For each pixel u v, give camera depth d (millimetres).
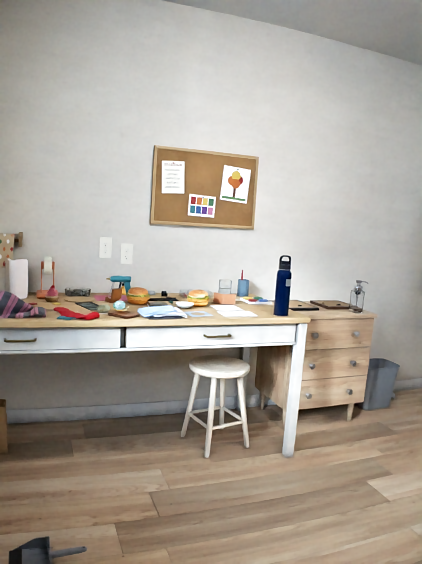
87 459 2255
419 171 3274
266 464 2336
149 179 2621
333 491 2106
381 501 2028
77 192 2496
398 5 2282
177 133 2632
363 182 3118
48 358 2580
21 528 1678
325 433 2730
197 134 2673
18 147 2351
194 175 2693
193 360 2503
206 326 2154
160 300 2478
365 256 3217
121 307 2071
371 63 3000
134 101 2520
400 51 2935
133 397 2792
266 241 2934
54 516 1779
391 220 3249
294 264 3029
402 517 1904
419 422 2932
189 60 2585
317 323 2658
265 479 2191
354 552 1675
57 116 2393
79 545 1625
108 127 2495
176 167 2648
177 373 2866
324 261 3105
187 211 2713
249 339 2242
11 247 2318
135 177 2592
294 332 2323
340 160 3029
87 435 2509
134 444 2455
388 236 3261
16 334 1866
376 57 3006
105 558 1571
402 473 2282
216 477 2185
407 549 1690
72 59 2368
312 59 2846
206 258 2814
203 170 2706
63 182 2461
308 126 2910
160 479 2133
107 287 2636
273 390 2817
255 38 2697
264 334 2266
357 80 2982
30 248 2456
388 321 3382
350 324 2741
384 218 3225
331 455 2460
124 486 2049
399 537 1766
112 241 2605
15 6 2219
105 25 2394
